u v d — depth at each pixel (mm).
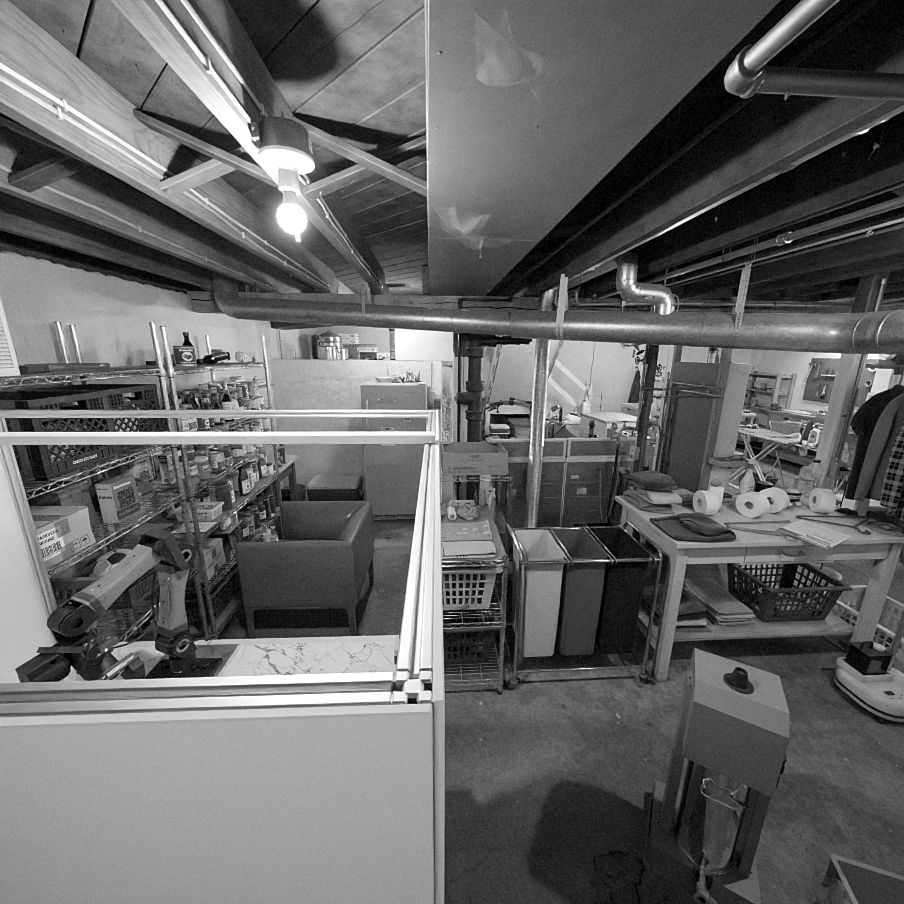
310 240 2263
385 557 3547
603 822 1557
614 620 2134
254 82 816
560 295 2343
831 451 2539
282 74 904
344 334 5832
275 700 188
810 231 1297
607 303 2949
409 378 4189
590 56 578
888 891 1246
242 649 1271
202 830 194
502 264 1952
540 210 1206
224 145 1219
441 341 4419
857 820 1571
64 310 1928
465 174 966
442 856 214
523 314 2515
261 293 2972
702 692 1242
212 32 658
